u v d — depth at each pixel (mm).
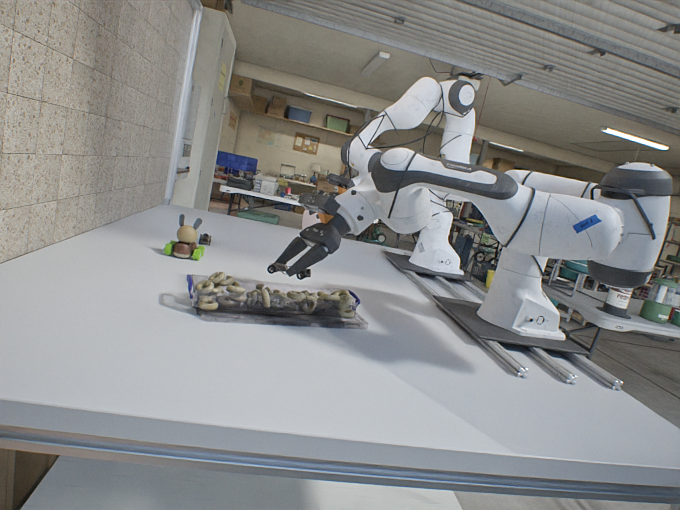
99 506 976
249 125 10091
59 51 826
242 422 478
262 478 1188
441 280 1474
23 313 606
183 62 1738
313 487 1198
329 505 1144
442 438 536
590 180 10243
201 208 3754
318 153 10487
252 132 10136
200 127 3207
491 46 2977
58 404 434
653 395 3189
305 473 505
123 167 1303
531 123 7182
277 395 550
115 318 661
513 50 2955
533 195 673
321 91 7820
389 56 5282
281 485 1178
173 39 1542
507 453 534
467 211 8807
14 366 479
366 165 1398
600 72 2962
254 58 7052
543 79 3456
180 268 994
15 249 810
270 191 4534
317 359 682
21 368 479
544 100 5620
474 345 922
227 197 5578
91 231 1137
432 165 721
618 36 2351
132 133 1322
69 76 883
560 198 664
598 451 586
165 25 1422
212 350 631
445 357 814
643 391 3230
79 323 617
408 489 1275
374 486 1256
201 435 464
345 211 832
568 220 639
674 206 7929
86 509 960
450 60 3479
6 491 1113
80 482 1029
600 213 629
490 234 6484
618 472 568
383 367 708
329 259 1483
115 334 610
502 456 532
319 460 504
